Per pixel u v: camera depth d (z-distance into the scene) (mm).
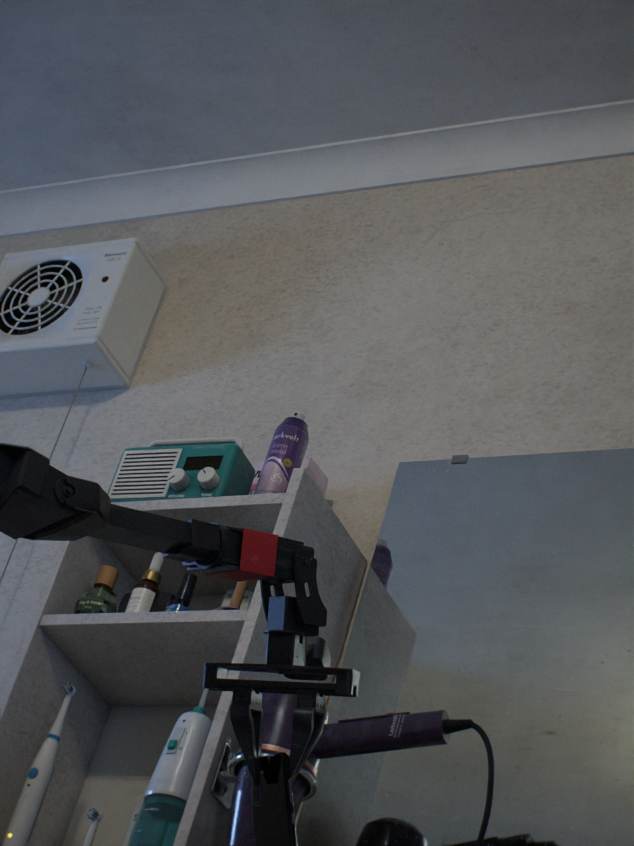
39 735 2566
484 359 2835
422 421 2810
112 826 2578
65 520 1878
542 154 3039
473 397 2798
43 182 3442
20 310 3160
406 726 2277
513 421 2740
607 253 2865
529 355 2804
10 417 3186
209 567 1985
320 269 3100
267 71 3103
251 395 2987
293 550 2037
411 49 2993
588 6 2846
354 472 2803
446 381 2839
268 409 2954
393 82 3055
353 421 2866
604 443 2649
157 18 3074
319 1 2965
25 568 2956
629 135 2979
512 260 2937
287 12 2997
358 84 3077
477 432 2755
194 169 3309
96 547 2700
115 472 2717
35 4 3115
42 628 2583
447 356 2869
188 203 3326
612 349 2747
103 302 3082
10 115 3329
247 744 2015
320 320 3027
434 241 3032
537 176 3028
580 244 2899
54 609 2610
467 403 2796
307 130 3183
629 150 2970
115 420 3078
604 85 2954
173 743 2386
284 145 3222
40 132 3344
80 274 3215
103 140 3320
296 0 2974
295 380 2968
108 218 3394
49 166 3405
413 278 3000
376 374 2906
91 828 2380
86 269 3154
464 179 3092
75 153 3363
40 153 3385
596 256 2871
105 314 3063
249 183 3277
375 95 3086
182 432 2999
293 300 3081
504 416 2752
